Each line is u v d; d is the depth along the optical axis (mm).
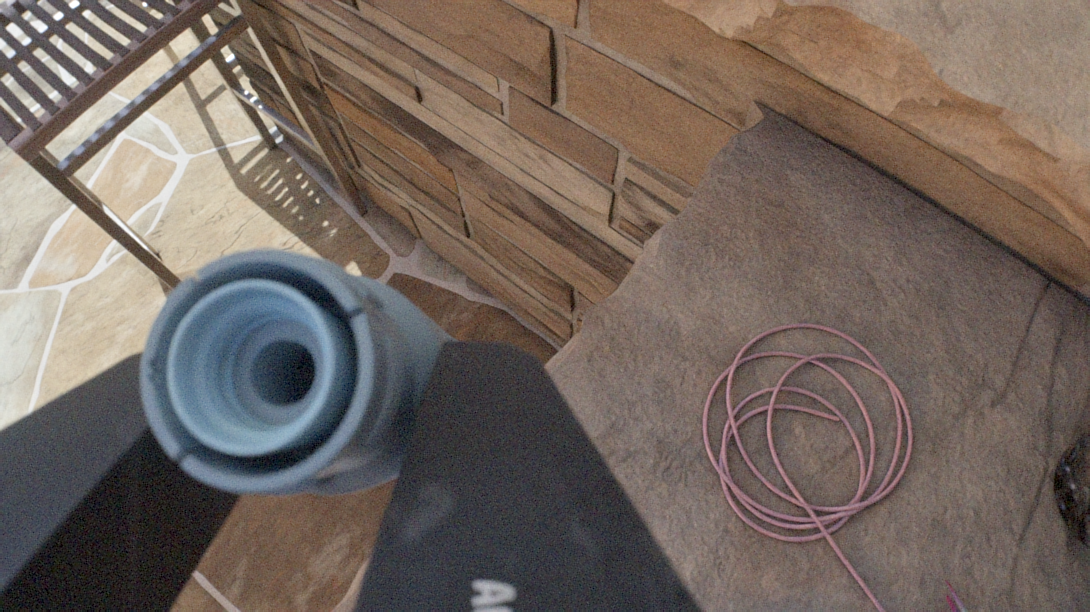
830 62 369
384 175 1342
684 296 426
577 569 56
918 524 356
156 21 903
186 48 1908
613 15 536
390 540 60
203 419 67
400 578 55
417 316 97
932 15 329
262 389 78
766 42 389
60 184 897
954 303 414
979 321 408
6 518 60
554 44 630
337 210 1609
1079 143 288
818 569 349
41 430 75
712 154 585
